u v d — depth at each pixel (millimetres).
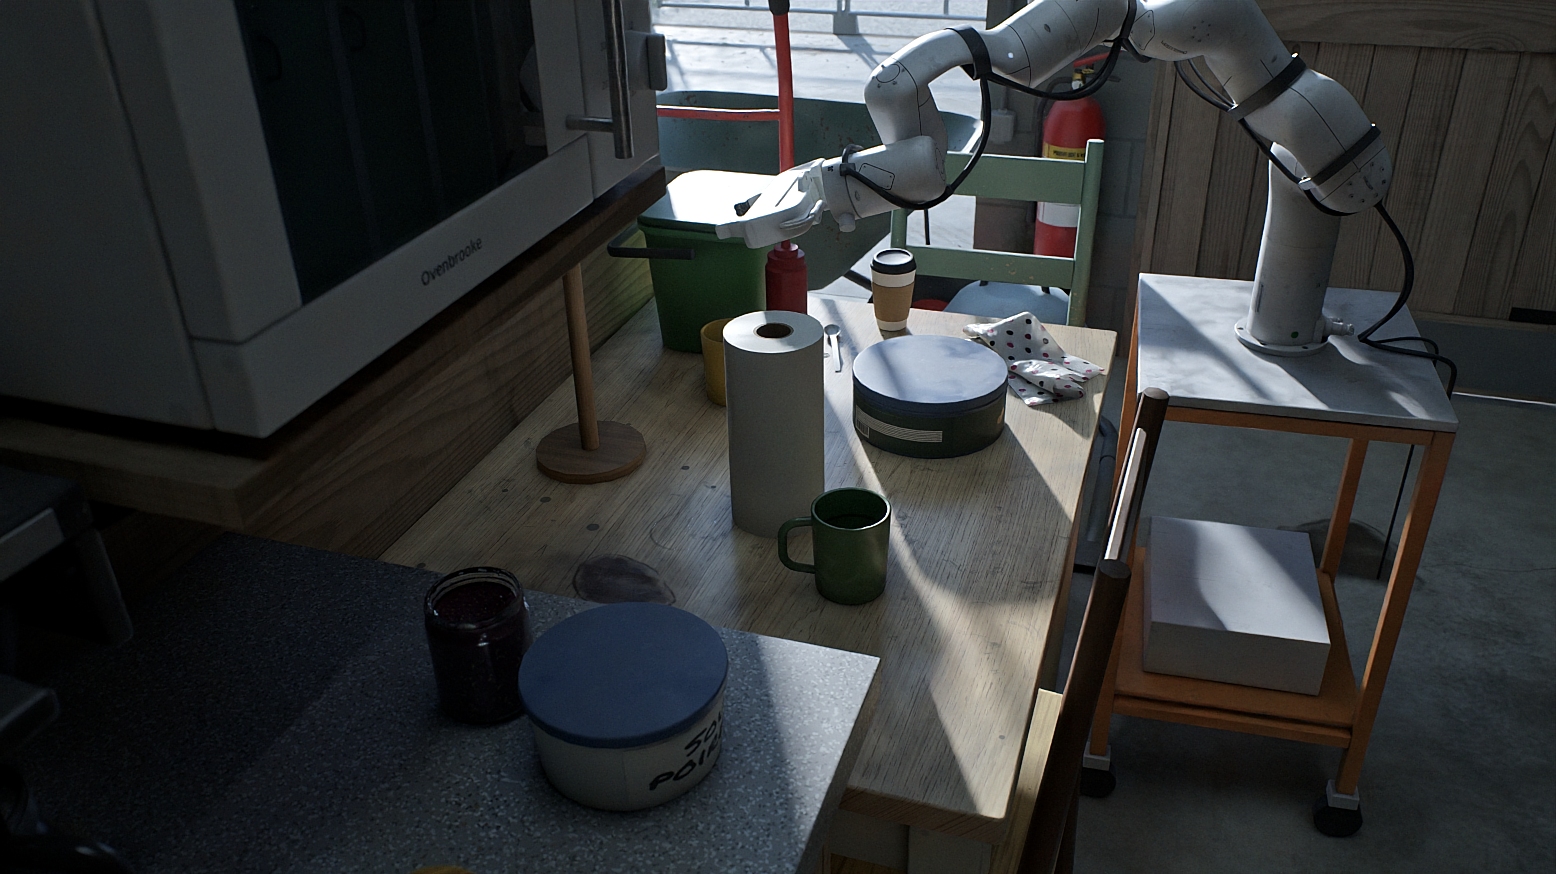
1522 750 2086
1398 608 1712
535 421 1586
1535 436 2995
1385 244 3066
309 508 1218
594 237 876
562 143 801
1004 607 1233
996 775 1035
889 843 1102
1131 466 1240
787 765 842
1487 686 2226
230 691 918
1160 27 1479
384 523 1342
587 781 797
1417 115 2907
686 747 798
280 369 575
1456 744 2101
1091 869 1886
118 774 846
